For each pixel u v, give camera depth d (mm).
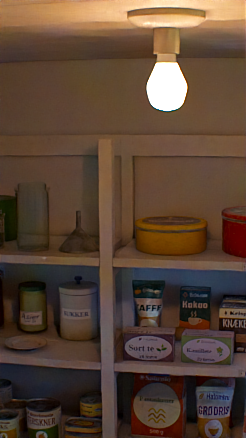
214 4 977
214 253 1957
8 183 2260
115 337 1963
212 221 2165
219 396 2078
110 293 1919
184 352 1940
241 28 1279
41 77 2191
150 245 1947
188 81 2114
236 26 1248
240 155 2087
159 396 2089
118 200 2206
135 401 2105
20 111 2219
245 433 2077
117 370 1948
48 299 2295
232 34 1392
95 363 1957
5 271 2307
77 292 2109
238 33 1369
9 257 1954
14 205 2158
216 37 1460
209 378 2164
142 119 2156
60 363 1975
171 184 2170
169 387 2096
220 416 2078
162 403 2088
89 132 2190
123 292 2211
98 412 2104
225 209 2004
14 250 2012
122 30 1331
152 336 1947
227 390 2087
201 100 2116
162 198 2181
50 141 2181
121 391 2298
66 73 2175
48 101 2198
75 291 2108
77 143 2167
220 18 1136
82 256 1929
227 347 1911
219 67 2092
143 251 1968
